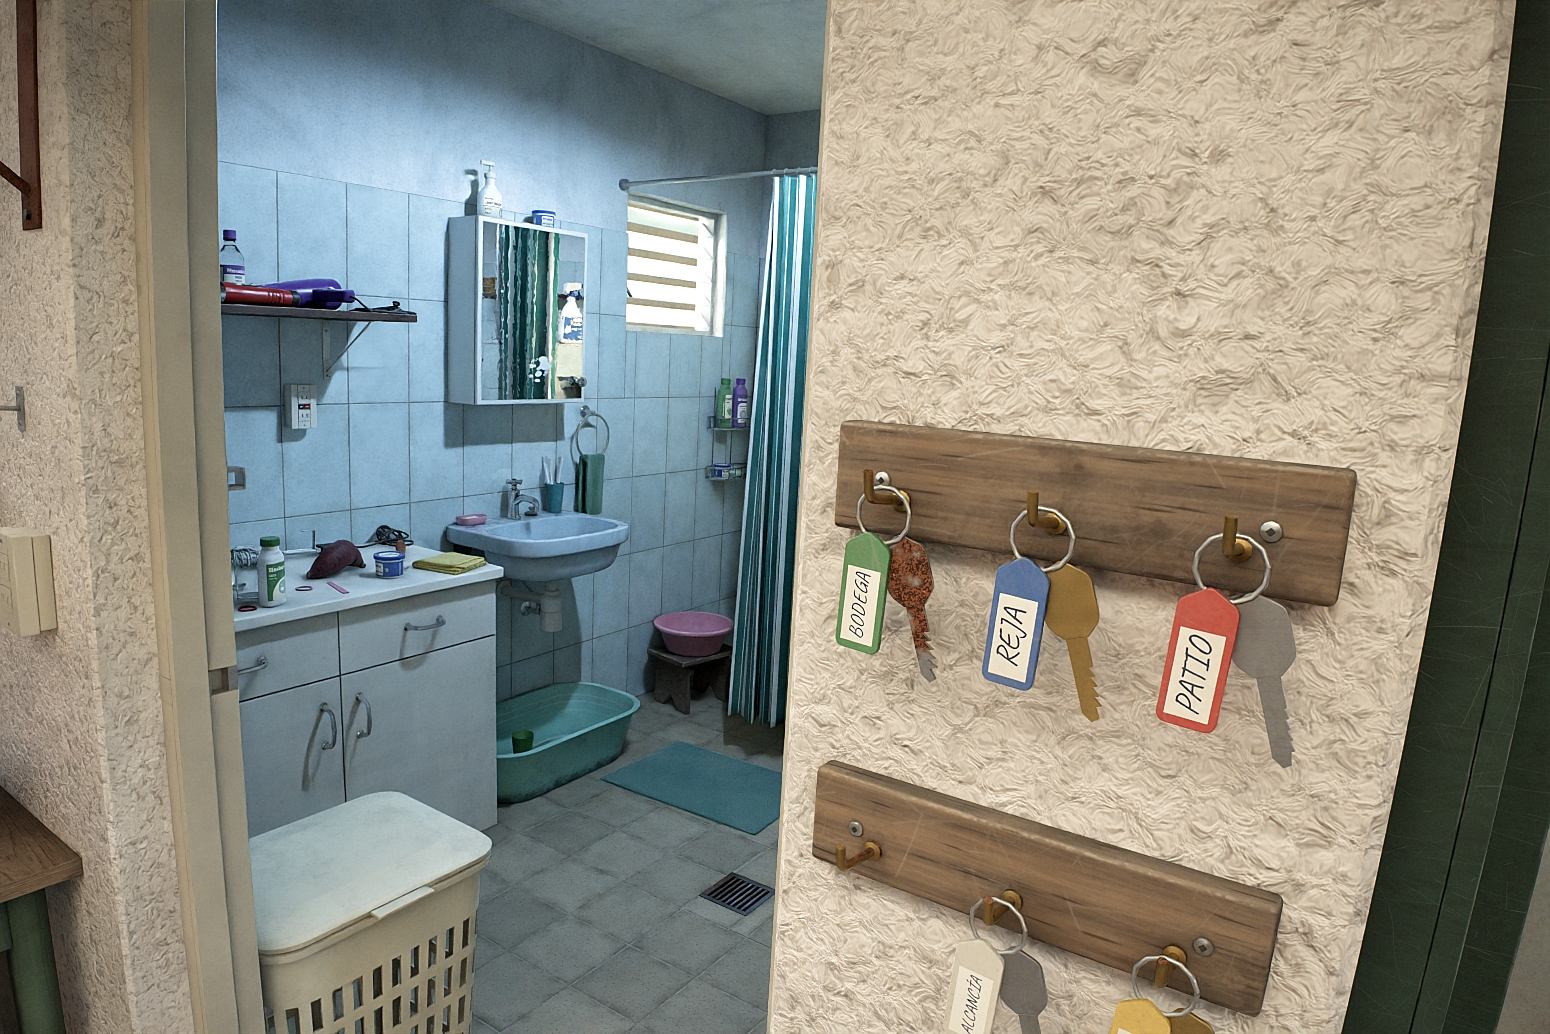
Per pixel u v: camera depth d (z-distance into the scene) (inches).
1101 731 16.01
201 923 44.41
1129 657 15.61
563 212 126.39
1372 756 13.72
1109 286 15.08
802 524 19.09
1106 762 16.02
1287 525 13.49
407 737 94.24
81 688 41.65
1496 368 14.45
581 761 122.37
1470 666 15.12
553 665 136.86
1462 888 15.49
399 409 109.89
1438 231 12.50
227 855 45.62
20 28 37.68
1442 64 12.21
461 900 61.43
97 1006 46.49
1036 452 15.45
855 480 17.39
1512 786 17.71
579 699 136.86
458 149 111.41
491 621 101.26
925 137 16.50
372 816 64.35
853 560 16.72
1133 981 14.81
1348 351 13.31
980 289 16.29
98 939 44.88
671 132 141.38
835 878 19.46
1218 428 14.43
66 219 37.28
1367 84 12.74
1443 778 15.50
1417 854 15.84
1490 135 12.10
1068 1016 16.92
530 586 130.96
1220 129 13.88
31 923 44.15
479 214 111.91
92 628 40.37
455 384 113.99
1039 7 15.13
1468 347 12.62
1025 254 15.78
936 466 16.47
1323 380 13.54
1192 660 13.71
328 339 101.10
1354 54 12.78
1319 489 13.20
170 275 39.42
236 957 46.63
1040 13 15.13
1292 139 13.36
